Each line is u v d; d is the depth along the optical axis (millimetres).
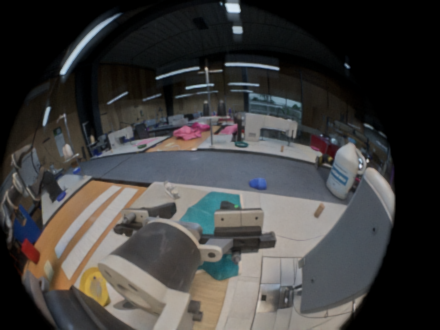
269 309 114
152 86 5267
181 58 4144
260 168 542
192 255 72
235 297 152
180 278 52
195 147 879
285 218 271
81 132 2636
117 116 3986
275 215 286
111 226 326
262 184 407
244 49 3052
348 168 215
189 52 3387
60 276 136
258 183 410
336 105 2649
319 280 50
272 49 2247
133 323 104
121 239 265
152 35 1376
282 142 906
